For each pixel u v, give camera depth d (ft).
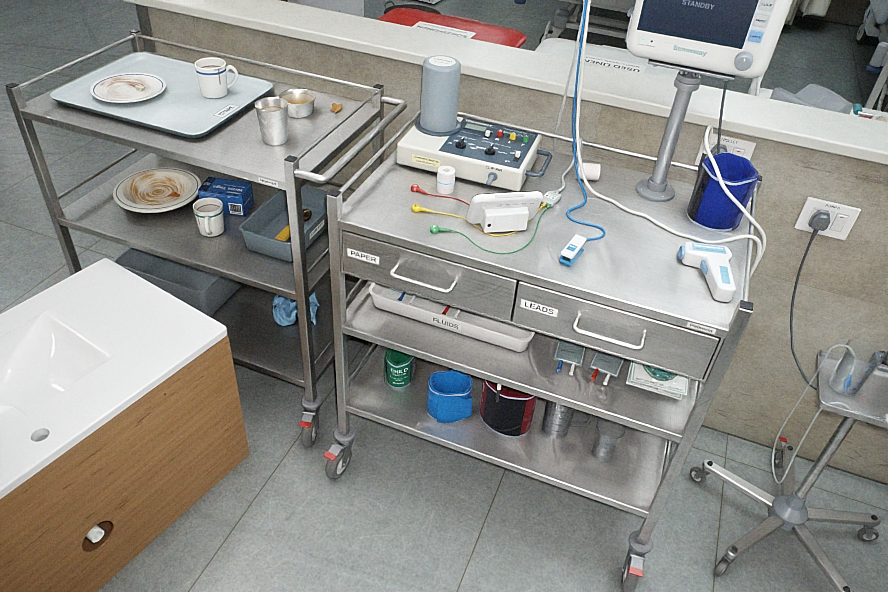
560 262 4.546
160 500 5.747
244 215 6.517
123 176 6.939
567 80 5.195
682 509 6.435
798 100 6.411
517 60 5.902
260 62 6.287
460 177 5.247
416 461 6.666
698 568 5.989
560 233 4.819
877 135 5.193
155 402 5.227
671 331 4.294
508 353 5.289
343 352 5.587
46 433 4.763
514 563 5.921
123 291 5.850
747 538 5.886
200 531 5.971
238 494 6.271
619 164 5.892
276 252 6.001
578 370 5.195
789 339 6.263
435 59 5.203
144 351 5.334
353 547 5.944
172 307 5.735
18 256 8.674
